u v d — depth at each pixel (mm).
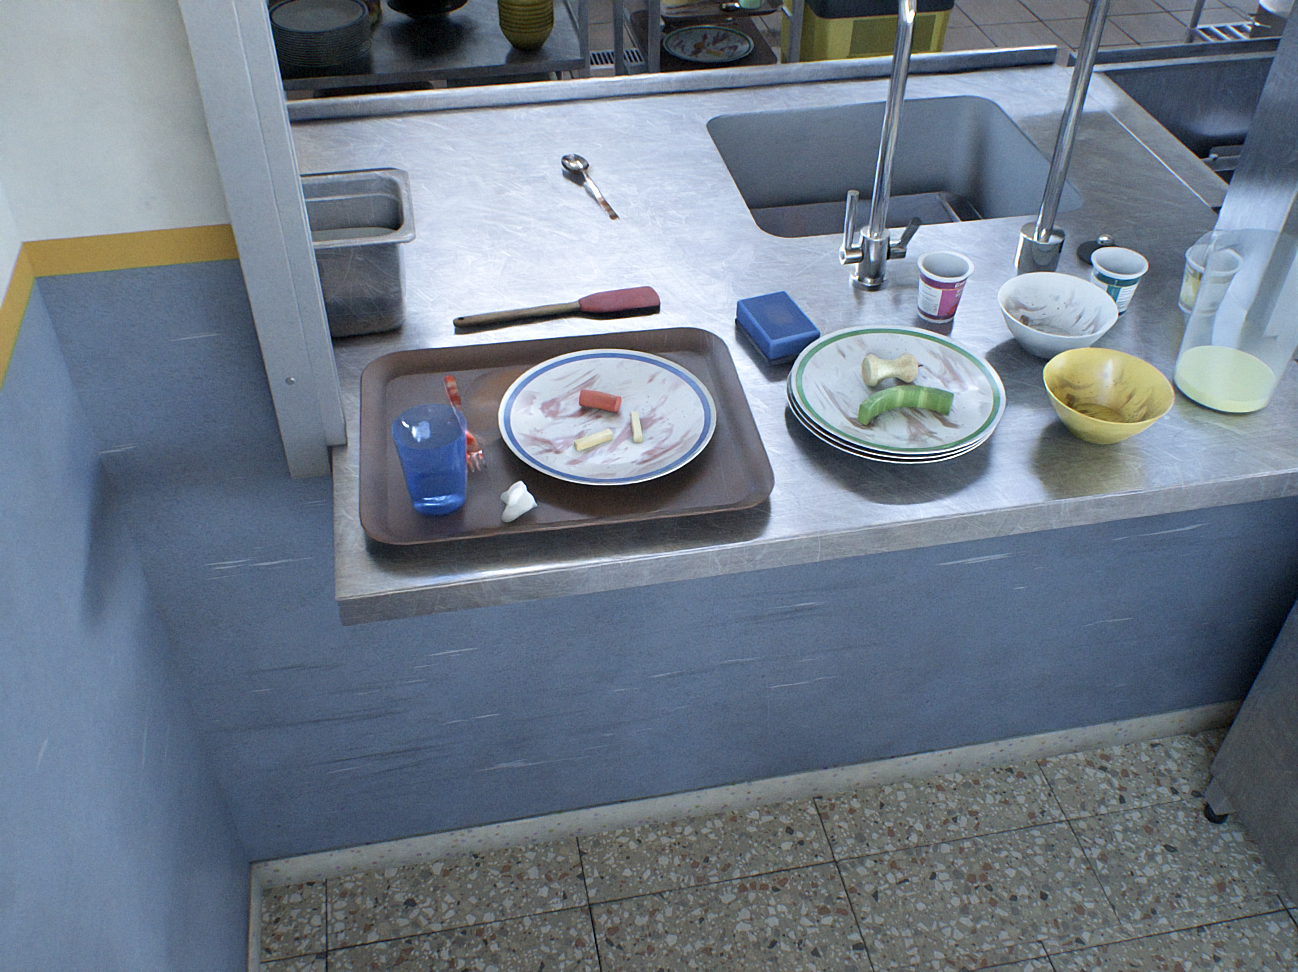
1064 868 2018
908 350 1487
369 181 1590
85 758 1206
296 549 1536
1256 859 2034
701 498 1315
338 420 1358
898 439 1363
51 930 1059
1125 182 1902
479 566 1247
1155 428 1421
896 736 2058
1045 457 1381
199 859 1614
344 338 1578
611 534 1283
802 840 2052
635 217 1810
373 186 1595
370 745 1808
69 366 1309
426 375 1471
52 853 1084
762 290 1669
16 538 1093
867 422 1387
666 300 1649
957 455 1348
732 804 2081
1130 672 2070
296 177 1205
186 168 1195
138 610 1468
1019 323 1473
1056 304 1562
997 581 1845
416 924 1935
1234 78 2358
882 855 2033
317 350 1295
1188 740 2210
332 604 1609
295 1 3091
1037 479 1353
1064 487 1344
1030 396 1463
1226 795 2004
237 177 1156
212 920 1643
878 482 1347
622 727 1897
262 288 1236
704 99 2104
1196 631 2030
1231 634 2056
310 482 1472
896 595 1821
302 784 1836
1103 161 1952
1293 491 1397
